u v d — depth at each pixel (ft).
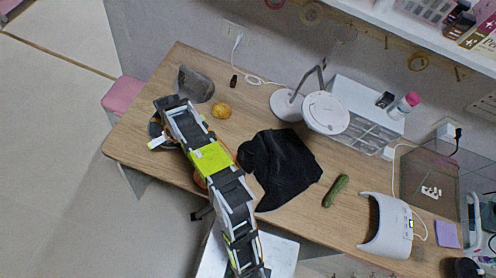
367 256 3.190
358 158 3.780
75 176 5.195
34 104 5.626
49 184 5.032
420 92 3.385
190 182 3.110
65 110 5.719
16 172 4.995
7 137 5.226
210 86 3.477
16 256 4.452
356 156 3.787
